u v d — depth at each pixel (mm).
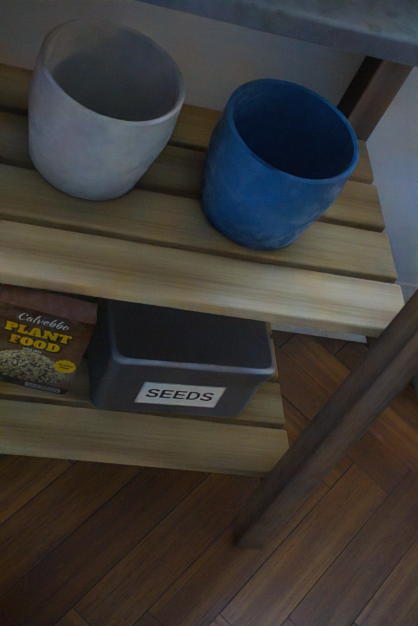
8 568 1319
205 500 1471
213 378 1303
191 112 1221
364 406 1158
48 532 1365
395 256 1593
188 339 1292
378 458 1621
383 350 1106
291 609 1419
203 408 1361
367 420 1184
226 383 1317
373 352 1126
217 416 1390
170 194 1143
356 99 1256
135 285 1036
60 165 1038
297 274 1122
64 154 1020
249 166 1024
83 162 1019
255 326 1342
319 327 1105
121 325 1269
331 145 1124
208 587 1395
